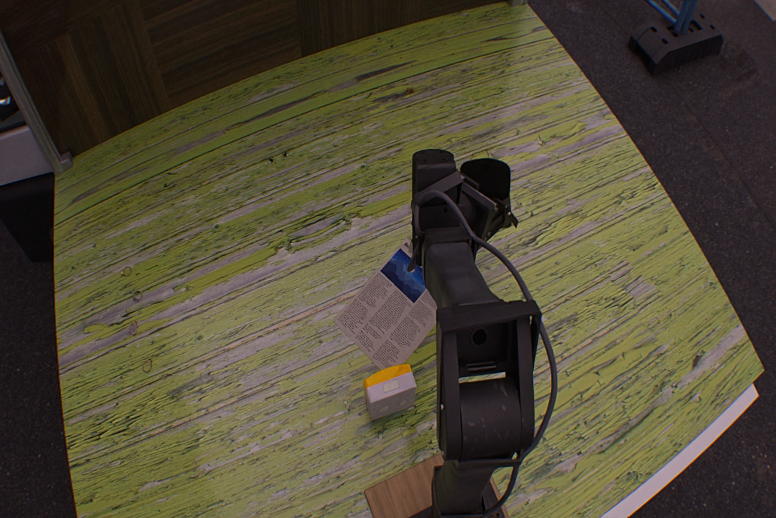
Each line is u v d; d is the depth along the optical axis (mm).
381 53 1310
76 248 1033
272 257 1029
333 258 1029
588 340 953
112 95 1101
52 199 1325
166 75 1145
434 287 605
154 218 1070
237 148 1159
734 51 2655
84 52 982
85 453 828
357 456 855
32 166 1255
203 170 1130
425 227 718
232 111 1214
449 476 560
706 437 857
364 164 1137
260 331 956
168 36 1073
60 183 1120
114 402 879
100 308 968
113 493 799
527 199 1102
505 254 1038
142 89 1136
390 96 1236
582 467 842
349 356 937
